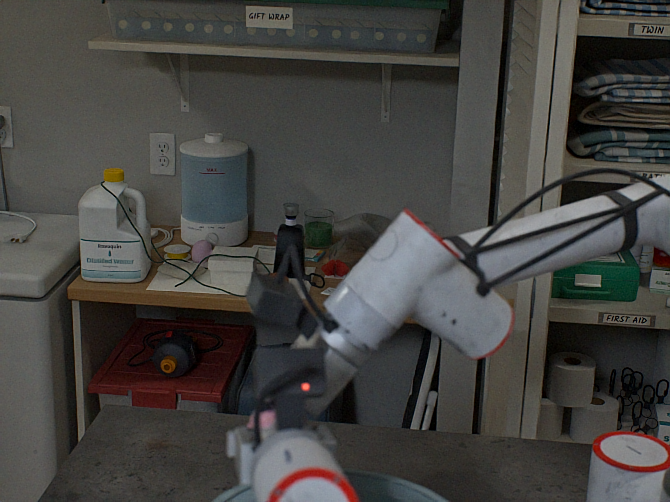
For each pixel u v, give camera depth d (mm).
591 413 2789
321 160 3076
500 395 2356
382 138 3038
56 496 1921
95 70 3069
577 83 2608
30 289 2639
